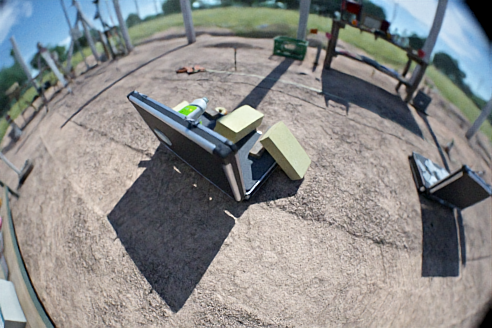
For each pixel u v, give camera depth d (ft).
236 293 1.556
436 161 2.371
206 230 1.991
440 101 5.145
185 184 2.379
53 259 1.597
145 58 7.019
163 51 7.379
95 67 9.269
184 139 1.369
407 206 1.883
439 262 1.162
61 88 8.540
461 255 0.975
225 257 1.797
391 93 4.332
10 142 5.197
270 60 5.209
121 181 2.464
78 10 5.803
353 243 1.734
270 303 1.465
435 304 0.788
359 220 1.898
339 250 1.715
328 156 2.555
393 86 4.871
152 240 1.920
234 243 1.887
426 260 1.289
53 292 1.267
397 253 1.513
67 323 1.038
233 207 2.150
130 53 9.135
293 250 1.790
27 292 0.714
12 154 3.952
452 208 1.598
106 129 3.389
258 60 5.198
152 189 2.351
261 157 2.289
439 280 0.988
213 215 2.100
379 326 1.010
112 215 2.117
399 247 1.553
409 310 0.966
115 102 4.197
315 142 2.743
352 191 2.161
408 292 1.133
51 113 5.306
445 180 1.293
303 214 2.035
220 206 2.166
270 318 1.364
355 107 3.459
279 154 2.089
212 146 1.106
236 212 2.110
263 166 2.203
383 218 1.853
